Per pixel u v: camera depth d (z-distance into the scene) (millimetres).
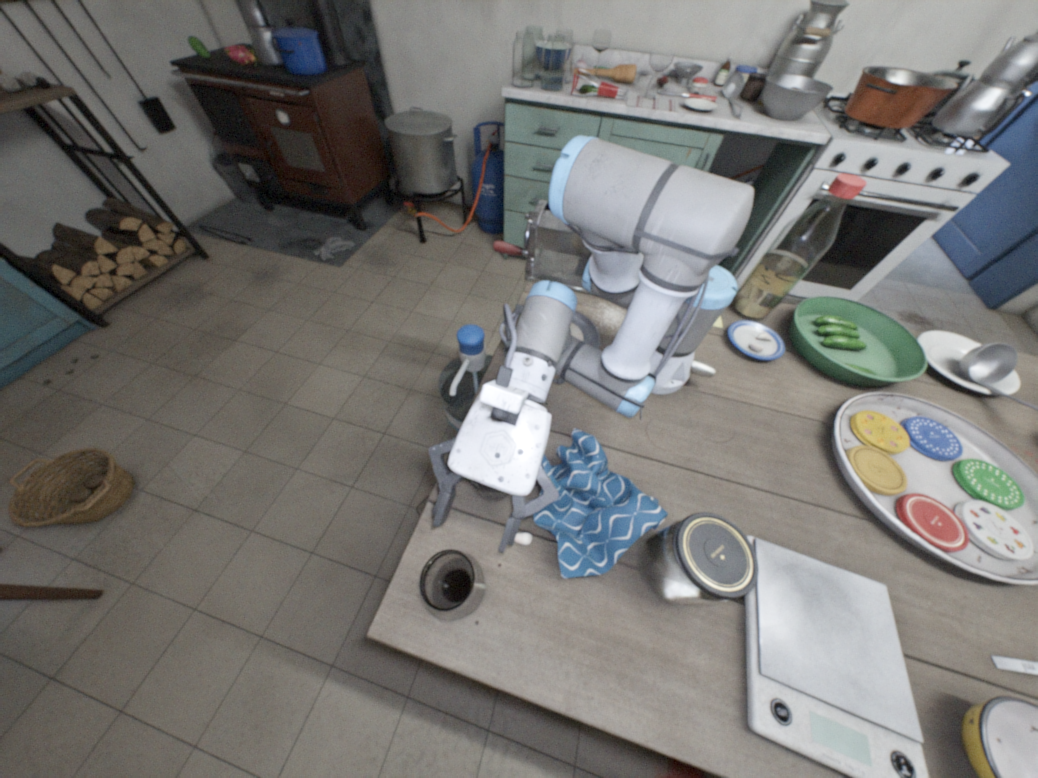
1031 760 345
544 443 364
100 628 1005
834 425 554
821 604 401
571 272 786
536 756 890
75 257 1627
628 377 402
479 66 1879
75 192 1746
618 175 284
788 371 649
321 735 895
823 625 389
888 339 692
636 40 1629
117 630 1004
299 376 1571
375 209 2466
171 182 2109
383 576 1115
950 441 557
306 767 861
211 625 1020
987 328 1987
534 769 876
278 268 2026
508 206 1875
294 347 1672
